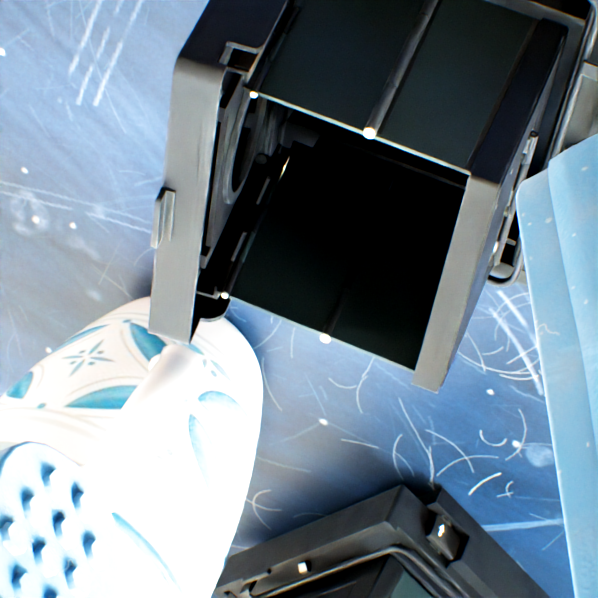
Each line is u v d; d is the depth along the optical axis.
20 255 0.513
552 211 0.112
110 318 0.477
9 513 0.136
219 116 0.331
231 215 0.391
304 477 0.530
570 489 0.096
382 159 0.416
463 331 0.363
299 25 0.342
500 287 0.441
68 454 0.417
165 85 0.441
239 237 0.381
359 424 0.502
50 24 0.442
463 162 0.316
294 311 0.366
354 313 0.368
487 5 0.359
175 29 0.426
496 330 0.452
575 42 0.380
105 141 0.464
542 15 0.379
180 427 0.440
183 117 0.319
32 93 0.463
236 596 0.554
